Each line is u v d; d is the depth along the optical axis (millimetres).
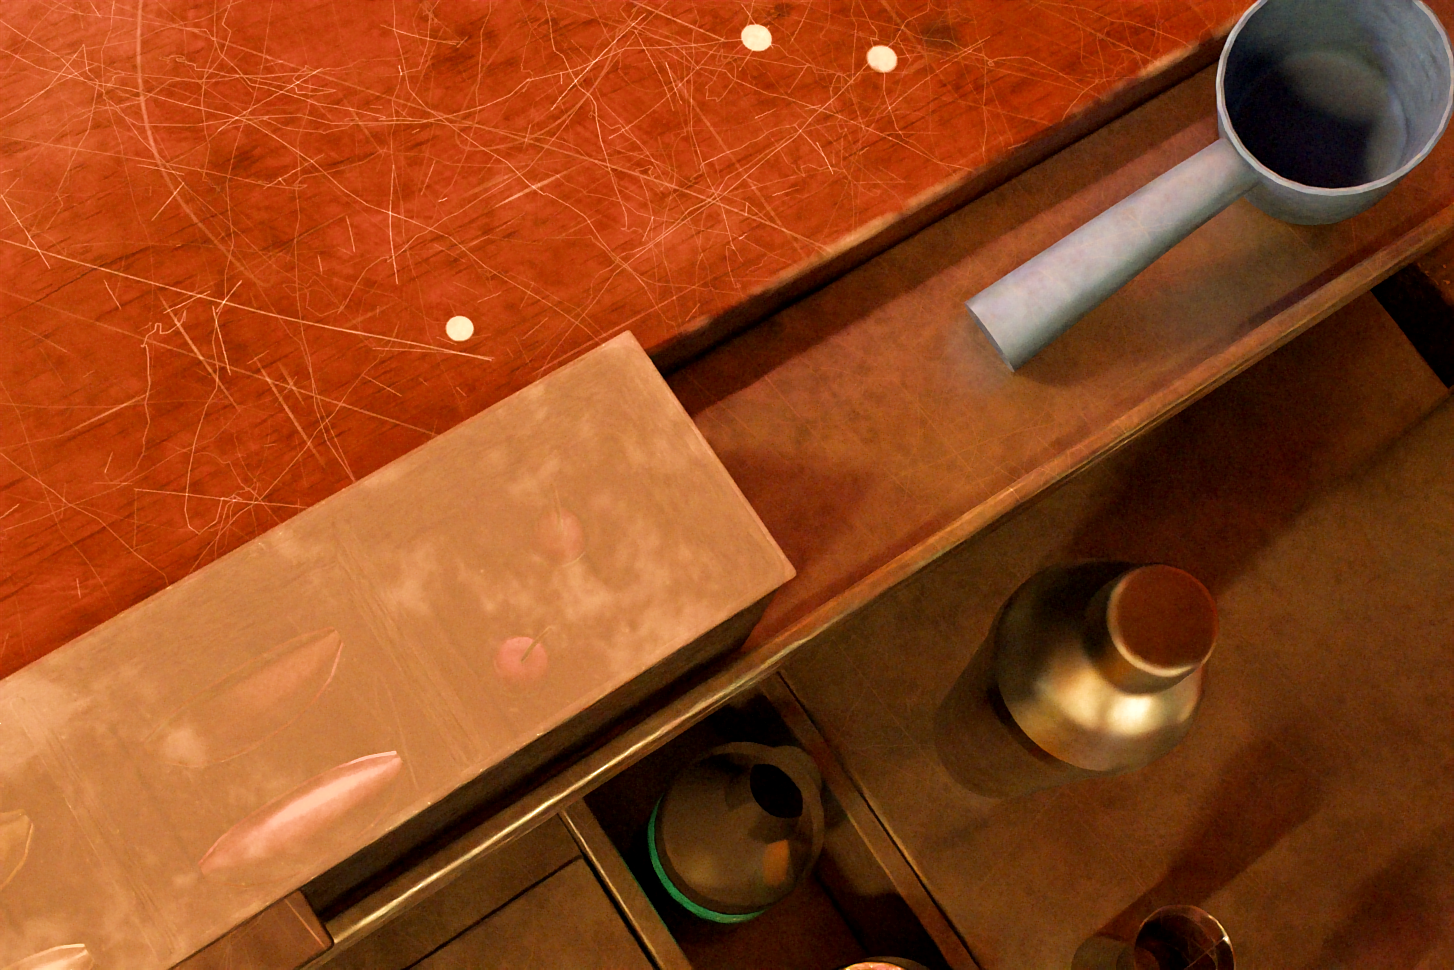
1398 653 936
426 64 657
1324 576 944
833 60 683
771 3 687
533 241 641
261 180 633
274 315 618
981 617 908
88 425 596
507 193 645
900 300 683
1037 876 870
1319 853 895
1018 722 732
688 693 605
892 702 888
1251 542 944
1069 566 737
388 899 570
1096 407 680
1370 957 882
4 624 571
